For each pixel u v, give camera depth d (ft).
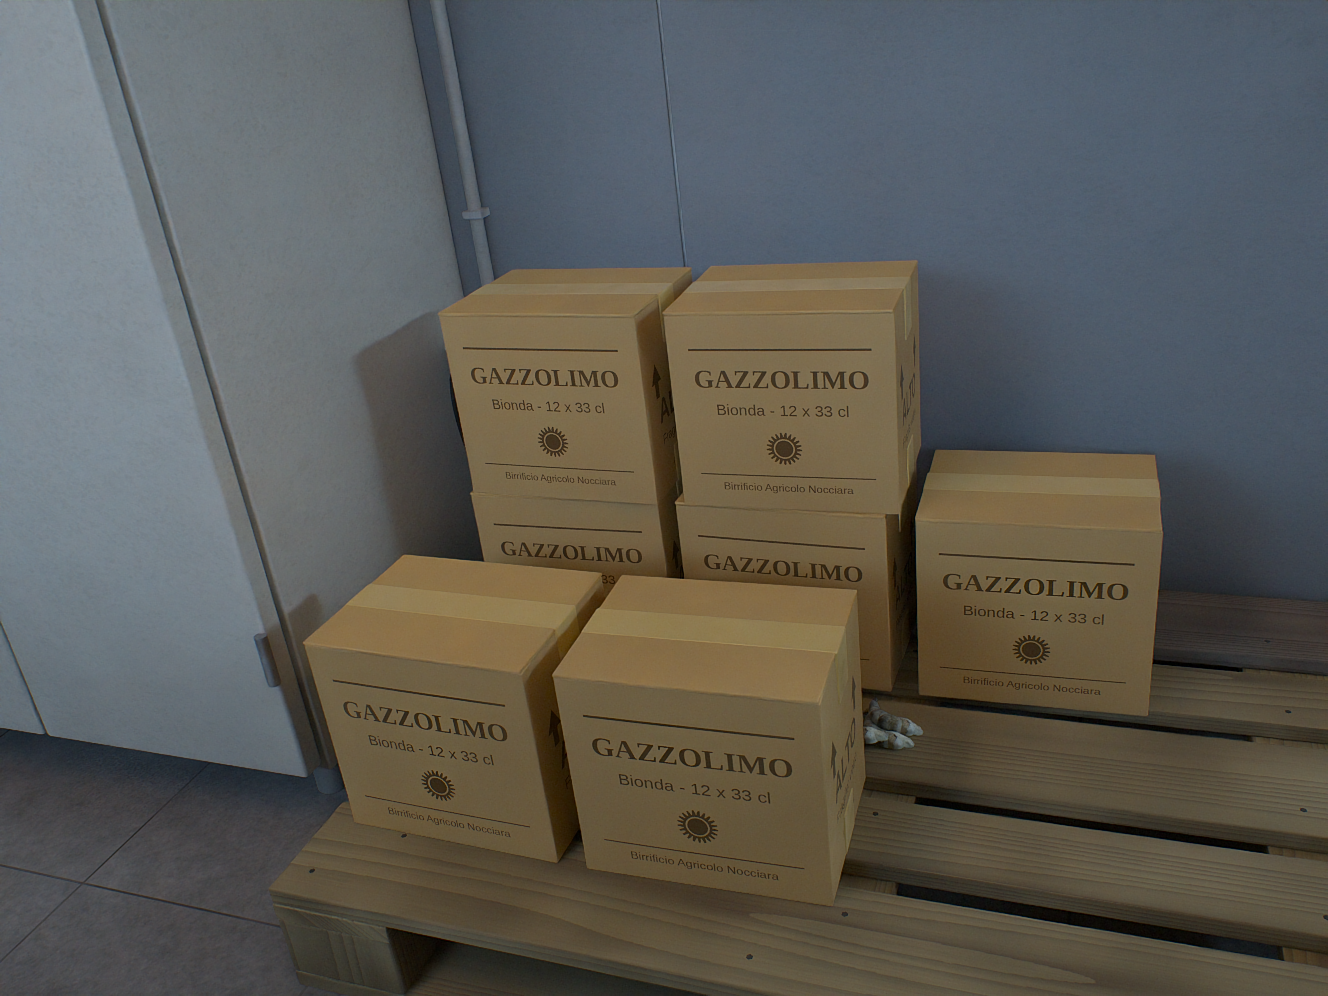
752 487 4.526
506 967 4.163
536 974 4.119
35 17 3.636
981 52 4.557
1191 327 4.747
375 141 5.064
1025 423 5.161
